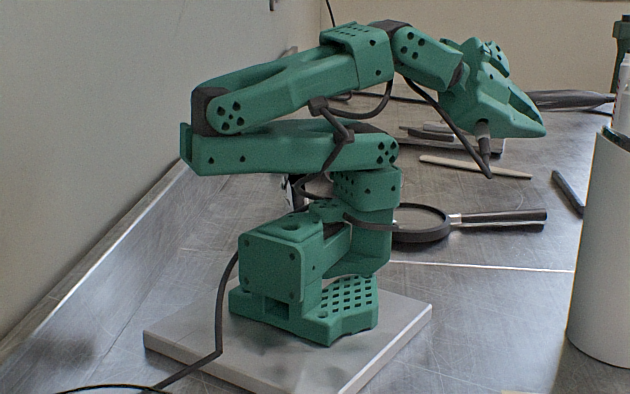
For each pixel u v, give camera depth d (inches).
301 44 68.37
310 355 18.00
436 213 28.71
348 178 20.00
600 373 18.61
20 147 15.35
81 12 18.09
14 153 15.11
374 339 18.84
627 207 17.72
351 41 18.02
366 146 18.74
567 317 20.56
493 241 26.93
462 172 35.29
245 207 29.58
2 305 14.95
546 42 86.96
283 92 17.27
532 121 21.90
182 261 24.35
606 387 18.01
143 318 20.57
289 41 59.33
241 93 16.90
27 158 15.69
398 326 19.54
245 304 19.54
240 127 17.06
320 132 18.79
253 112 17.08
